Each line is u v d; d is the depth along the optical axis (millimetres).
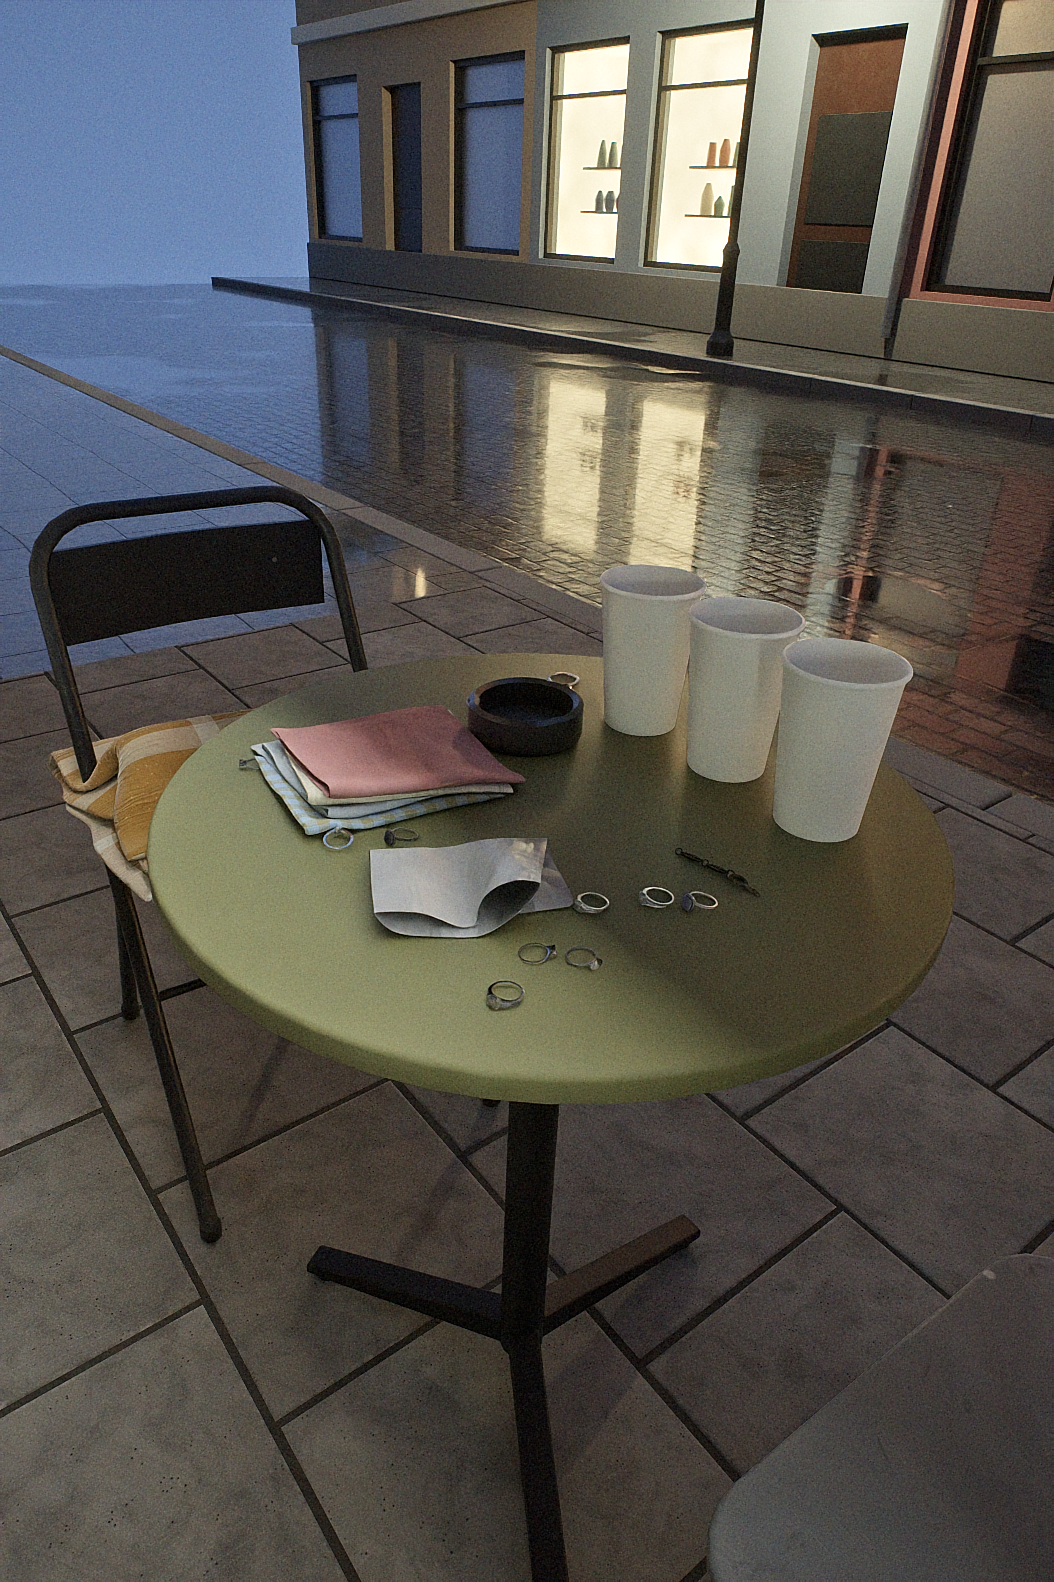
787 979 617
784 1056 568
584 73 13352
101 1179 1337
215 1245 1258
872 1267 1263
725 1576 574
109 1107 1444
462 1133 1425
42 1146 1380
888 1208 1341
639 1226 1303
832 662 765
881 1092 1521
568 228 14133
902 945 651
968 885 2013
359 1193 1331
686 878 708
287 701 937
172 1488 1018
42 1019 1591
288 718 906
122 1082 1485
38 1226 1272
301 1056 1543
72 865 1961
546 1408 1043
